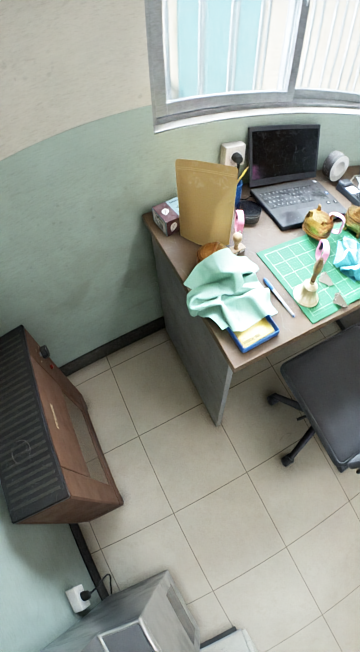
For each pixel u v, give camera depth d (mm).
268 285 890
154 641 591
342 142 1079
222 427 1520
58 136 622
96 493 980
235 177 725
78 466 925
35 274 976
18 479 728
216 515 1364
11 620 539
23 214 762
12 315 1060
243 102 832
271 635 1150
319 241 985
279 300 882
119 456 1453
